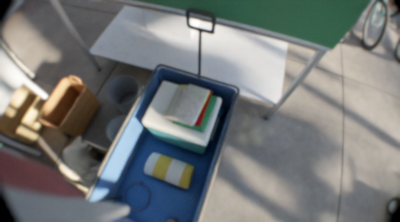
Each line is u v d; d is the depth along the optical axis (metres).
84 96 1.365
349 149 1.506
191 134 0.958
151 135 1.260
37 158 1.397
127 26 1.739
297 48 1.985
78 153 1.133
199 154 1.213
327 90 1.760
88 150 1.218
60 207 0.123
